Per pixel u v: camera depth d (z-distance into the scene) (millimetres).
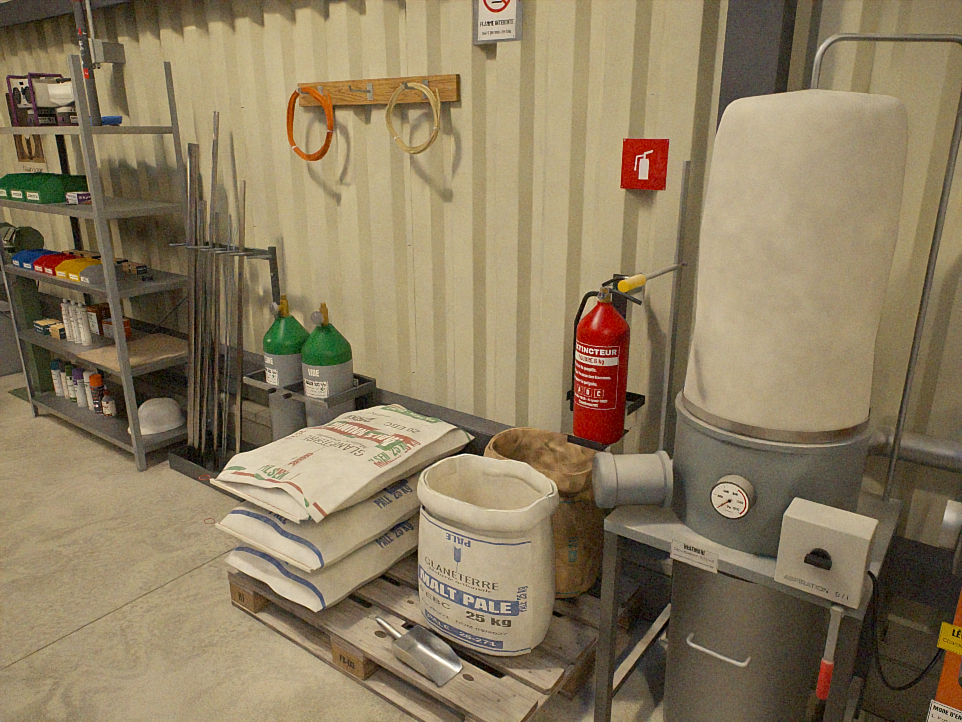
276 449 2416
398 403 2965
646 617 2443
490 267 2661
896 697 1996
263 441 3597
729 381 1556
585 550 2236
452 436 2583
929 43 1676
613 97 2170
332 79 2902
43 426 4065
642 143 2150
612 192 2250
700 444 1636
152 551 2855
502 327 2647
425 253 2783
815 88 1480
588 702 2097
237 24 3103
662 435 1926
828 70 1813
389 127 2617
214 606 2524
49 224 4755
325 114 2952
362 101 2755
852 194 1366
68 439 3893
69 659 2274
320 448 2387
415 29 2545
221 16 3159
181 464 3475
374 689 2122
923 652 1935
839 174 1356
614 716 2046
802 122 1356
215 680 2185
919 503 1940
